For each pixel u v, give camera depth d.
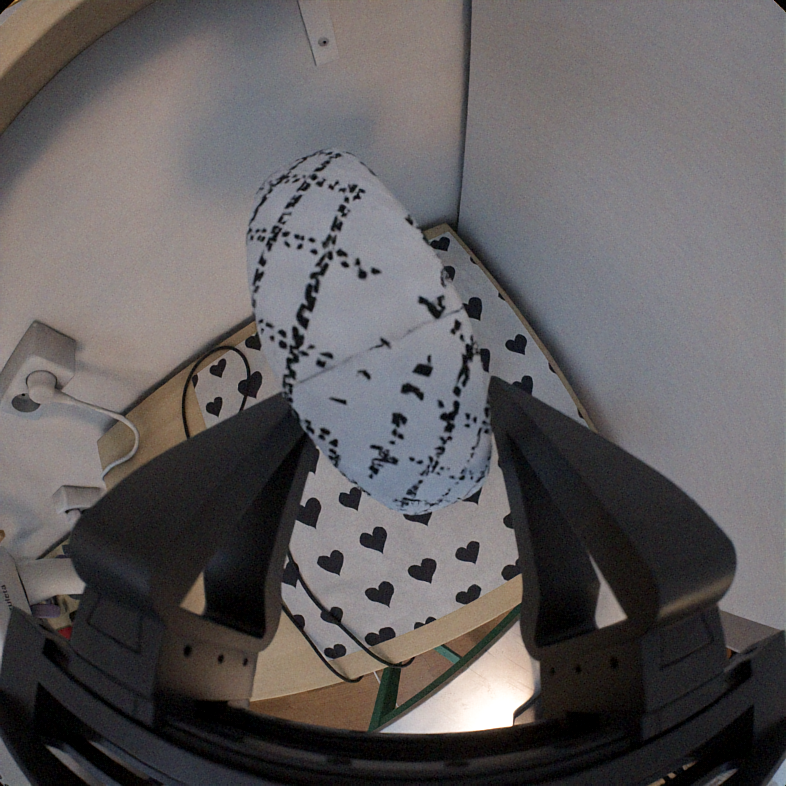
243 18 0.093
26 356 0.169
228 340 0.385
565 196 0.213
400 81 0.198
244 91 0.152
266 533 0.068
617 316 0.236
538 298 0.343
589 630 0.057
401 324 0.062
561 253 0.262
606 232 0.196
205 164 0.193
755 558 0.135
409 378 0.065
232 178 0.220
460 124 0.270
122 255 0.212
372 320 0.061
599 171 0.165
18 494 0.329
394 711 0.358
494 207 0.315
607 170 0.158
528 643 0.061
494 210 0.319
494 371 0.343
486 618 0.283
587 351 0.305
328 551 0.314
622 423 0.298
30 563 0.138
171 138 0.153
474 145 0.269
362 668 0.279
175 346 0.363
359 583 0.304
